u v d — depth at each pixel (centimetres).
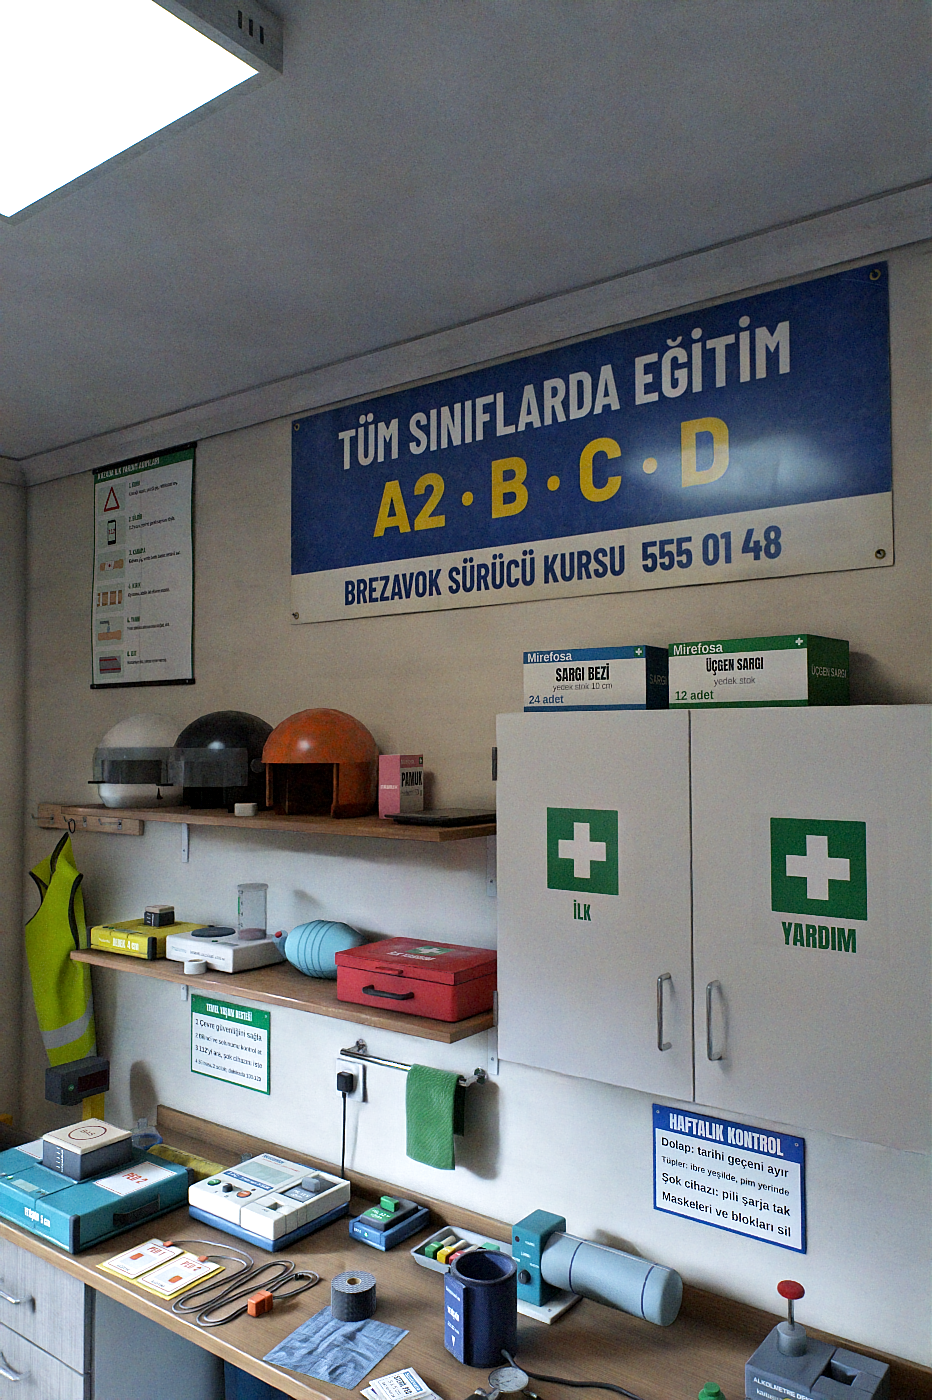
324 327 213.7
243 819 212.5
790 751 153.0
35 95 125.7
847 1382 155.7
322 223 170.4
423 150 149.3
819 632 172.1
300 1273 196.7
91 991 289.3
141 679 283.6
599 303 196.1
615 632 195.4
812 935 150.3
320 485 243.7
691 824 162.9
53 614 311.6
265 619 254.5
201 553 270.1
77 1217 204.1
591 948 172.4
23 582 320.6
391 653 229.3
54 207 164.9
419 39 125.5
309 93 136.0
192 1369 219.5
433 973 191.1
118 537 291.9
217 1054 260.3
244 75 122.1
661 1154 186.3
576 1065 173.5
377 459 232.9
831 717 149.5
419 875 222.7
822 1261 169.0
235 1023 256.5
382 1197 213.4
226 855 260.9
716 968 159.0
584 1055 172.7
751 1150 176.3
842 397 170.6
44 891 292.9
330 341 221.3
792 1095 151.4
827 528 171.4
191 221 169.6
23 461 312.8
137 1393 208.6
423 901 221.8
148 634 281.7
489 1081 210.1
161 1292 189.5
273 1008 249.0
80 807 248.1
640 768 167.8
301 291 196.4
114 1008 287.7
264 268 186.7
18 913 316.6
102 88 124.4
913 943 141.9
